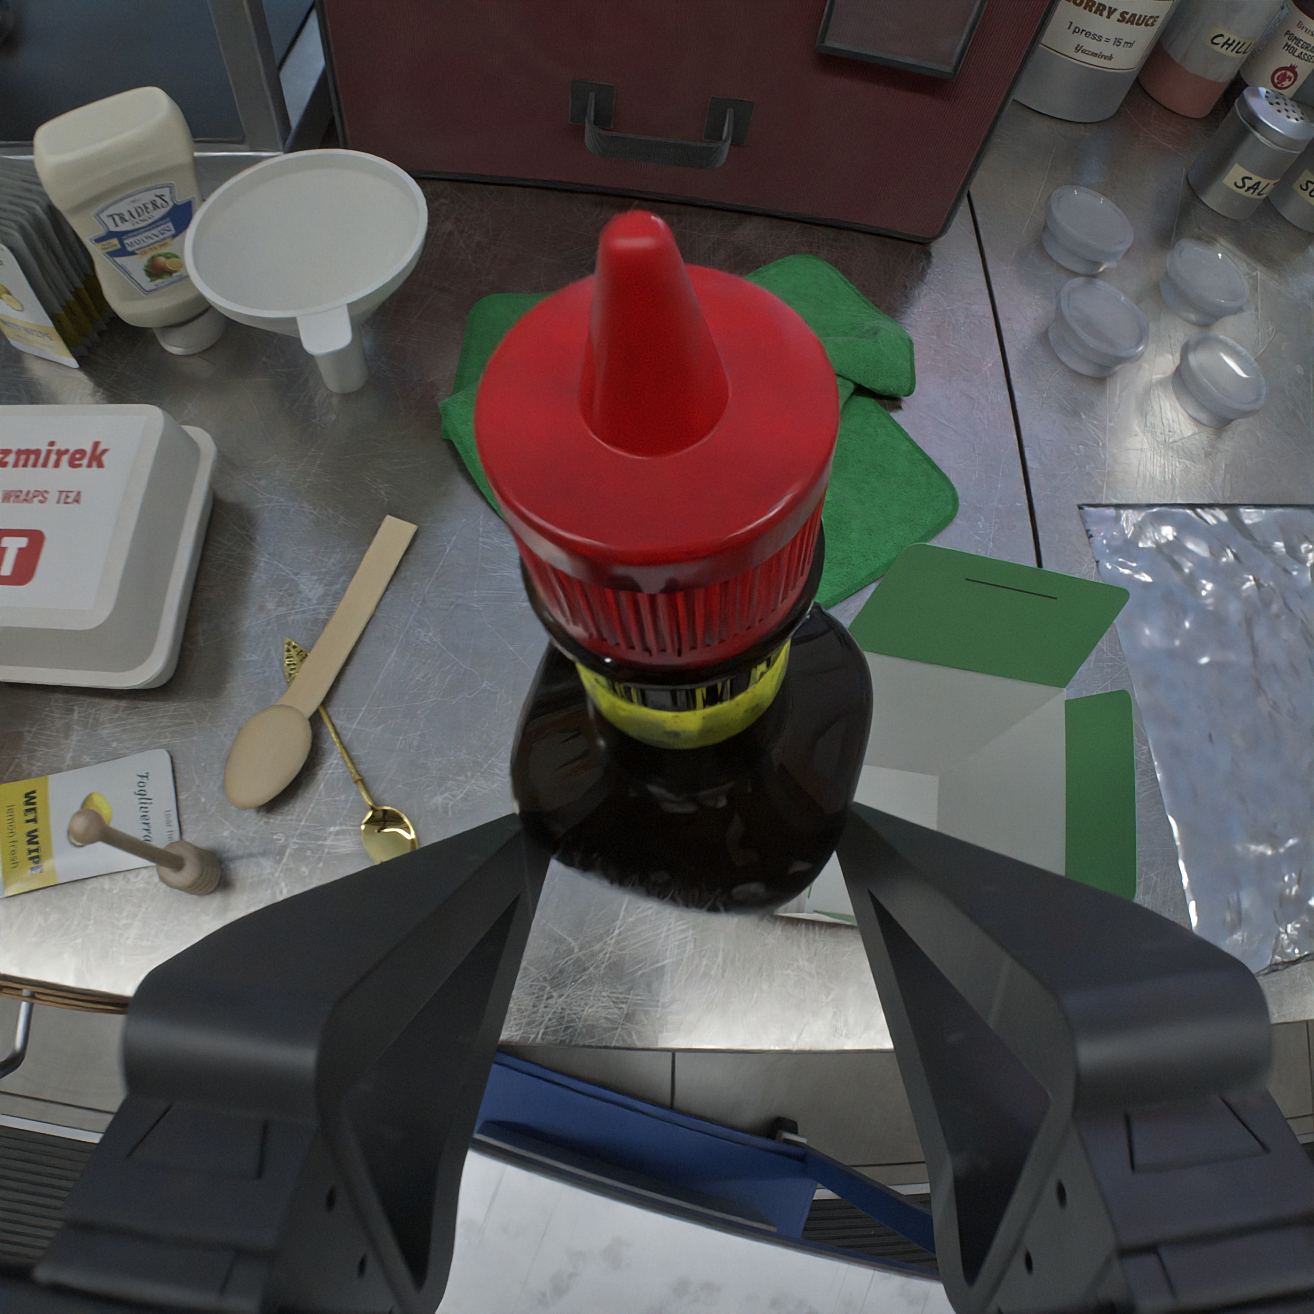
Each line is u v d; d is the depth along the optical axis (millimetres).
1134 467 511
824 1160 905
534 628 425
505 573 434
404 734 399
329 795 384
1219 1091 64
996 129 467
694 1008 369
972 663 324
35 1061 1057
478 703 408
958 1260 88
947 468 491
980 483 490
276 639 407
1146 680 456
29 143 456
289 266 411
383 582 421
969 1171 91
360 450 450
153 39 502
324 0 408
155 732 383
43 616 322
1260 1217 54
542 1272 356
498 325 487
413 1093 101
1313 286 620
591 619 59
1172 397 540
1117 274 580
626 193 535
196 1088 67
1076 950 77
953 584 289
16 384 442
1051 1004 69
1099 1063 65
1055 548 480
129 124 336
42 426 352
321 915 89
